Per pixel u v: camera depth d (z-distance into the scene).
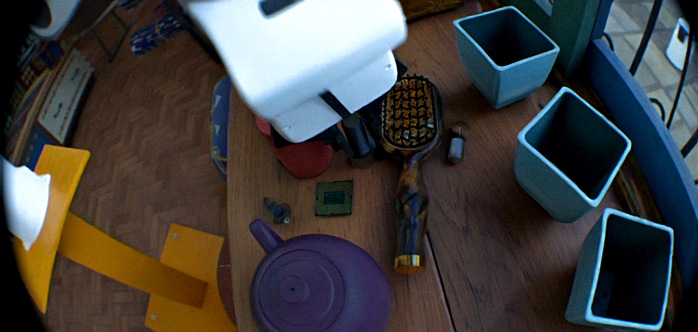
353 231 0.323
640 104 0.243
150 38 1.189
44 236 0.374
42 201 0.402
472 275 0.277
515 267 0.271
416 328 0.263
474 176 0.326
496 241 0.288
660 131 0.221
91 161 1.522
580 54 0.311
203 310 0.948
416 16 0.456
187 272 1.030
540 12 0.343
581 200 0.205
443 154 0.346
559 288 0.249
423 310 0.271
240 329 0.288
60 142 1.569
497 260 0.279
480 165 0.331
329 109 0.235
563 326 0.229
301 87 0.110
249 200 0.364
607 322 0.151
